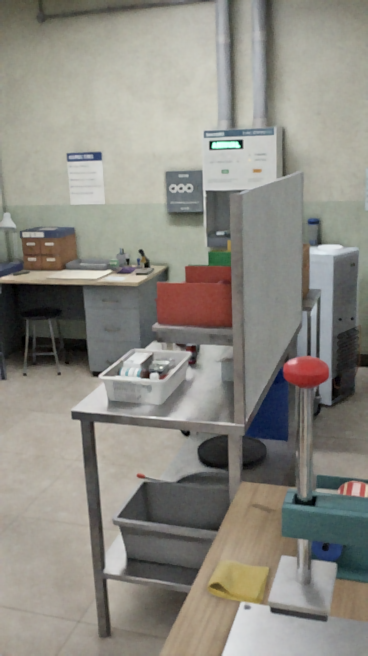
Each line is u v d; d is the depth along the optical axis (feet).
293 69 15.290
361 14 14.574
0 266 17.303
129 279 15.815
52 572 9.026
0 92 17.606
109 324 16.074
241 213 5.975
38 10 16.725
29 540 9.792
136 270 16.322
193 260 17.202
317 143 15.552
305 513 3.212
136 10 16.004
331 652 3.772
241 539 4.964
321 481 5.050
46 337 19.106
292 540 4.923
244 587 4.389
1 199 18.350
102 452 12.532
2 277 16.736
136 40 16.189
